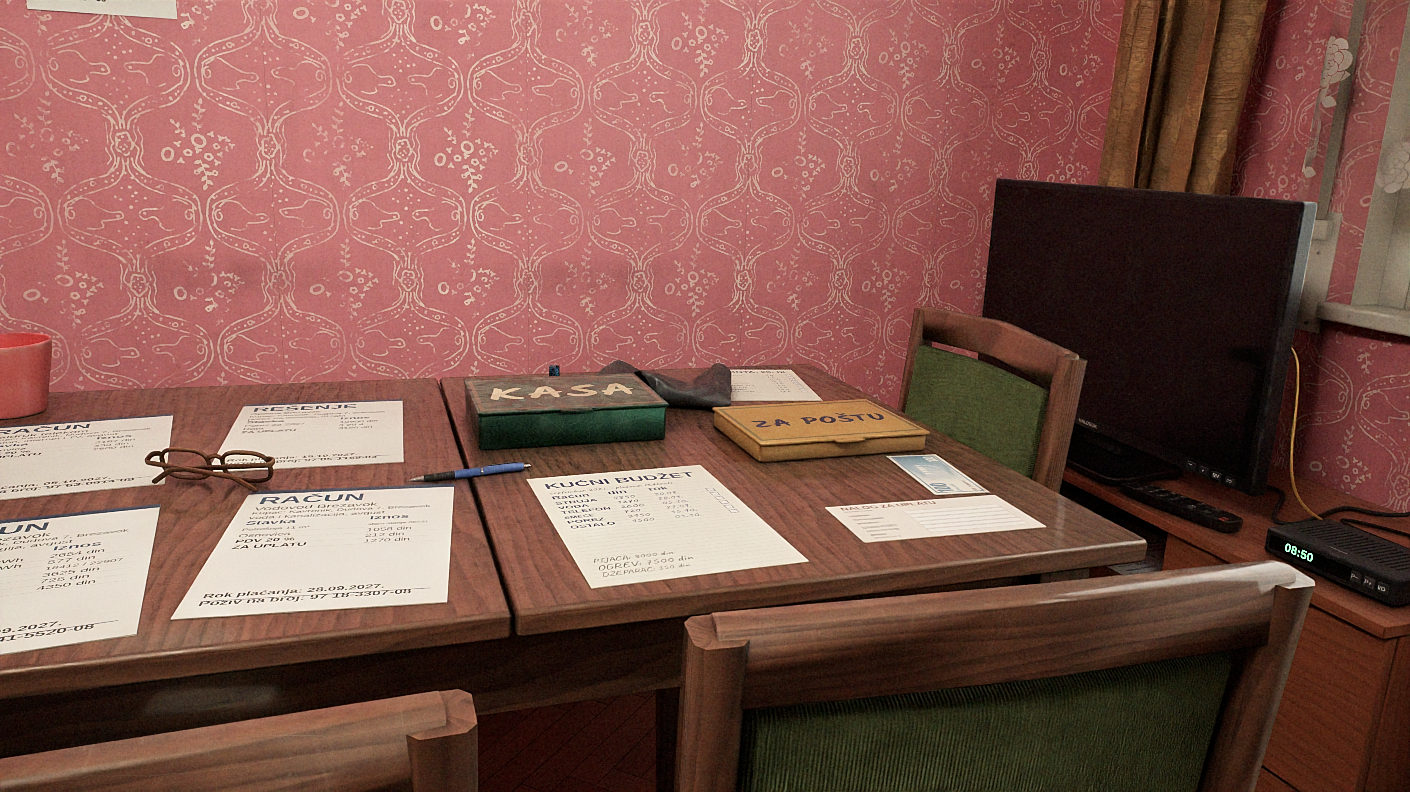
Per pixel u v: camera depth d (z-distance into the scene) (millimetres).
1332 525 1438
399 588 854
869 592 932
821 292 2136
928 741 570
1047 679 591
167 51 1646
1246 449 1502
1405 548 1362
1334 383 1761
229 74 1683
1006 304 2049
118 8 1608
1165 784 653
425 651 868
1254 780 665
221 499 1043
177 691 808
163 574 865
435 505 1047
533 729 1982
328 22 1712
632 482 1141
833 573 920
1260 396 1474
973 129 2159
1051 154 2237
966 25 2095
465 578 880
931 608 541
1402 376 1645
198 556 904
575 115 1882
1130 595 572
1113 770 624
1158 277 1653
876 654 539
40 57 1592
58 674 719
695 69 1934
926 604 544
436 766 433
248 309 1780
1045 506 1117
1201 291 1569
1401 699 1262
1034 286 1960
